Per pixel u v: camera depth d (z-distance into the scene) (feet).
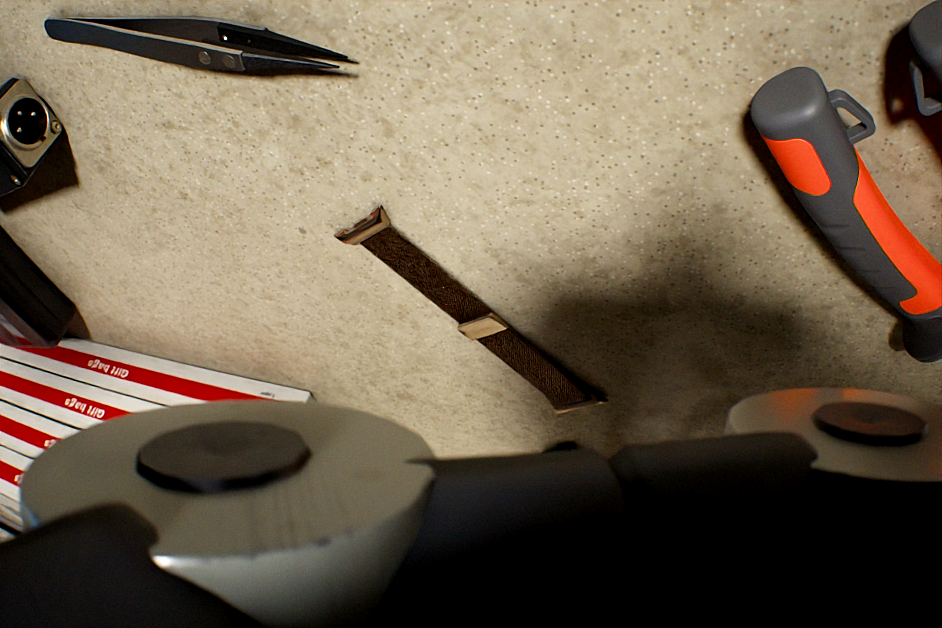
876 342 0.747
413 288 0.932
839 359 0.793
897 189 0.575
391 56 0.640
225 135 0.790
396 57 0.639
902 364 0.761
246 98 0.733
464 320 0.950
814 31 0.487
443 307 0.939
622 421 1.053
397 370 1.122
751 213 0.664
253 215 0.902
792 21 0.488
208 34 0.661
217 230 0.953
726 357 0.858
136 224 1.002
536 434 1.163
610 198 0.708
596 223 0.743
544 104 0.638
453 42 0.609
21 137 0.821
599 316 0.867
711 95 0.573
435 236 0.835
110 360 1.400
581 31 0.563
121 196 0.953
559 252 0.796
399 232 0.845
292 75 0.690
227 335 1.203
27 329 1.236
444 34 0.604
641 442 1.089
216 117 0.769
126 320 1.292
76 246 1.117
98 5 0.663
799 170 0.494
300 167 0.802
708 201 0.670
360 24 0.617
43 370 1.427
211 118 0.772
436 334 1.005
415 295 0.943
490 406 1.130
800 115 0.452
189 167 0.857
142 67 0.729
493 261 0.842
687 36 0.534
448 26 0.596
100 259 1.126
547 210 0.749
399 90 0.672
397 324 1.013
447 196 0.775
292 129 0.754
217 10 0.640
